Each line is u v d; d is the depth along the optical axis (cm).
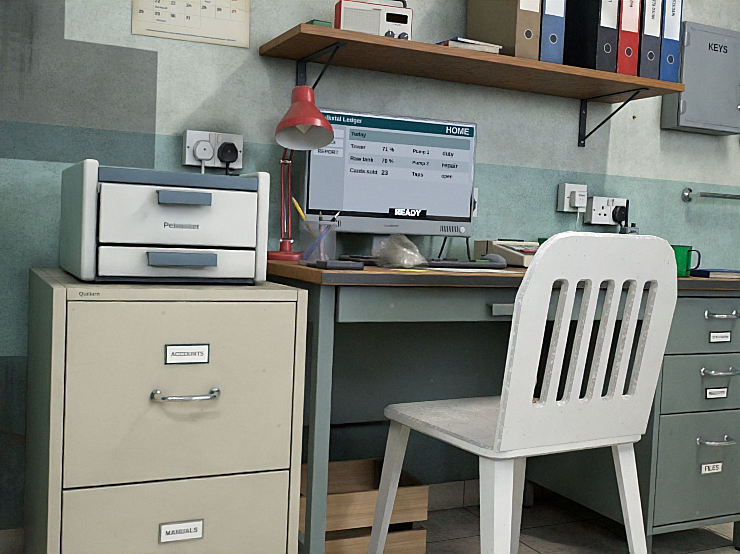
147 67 204.9
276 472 162.2
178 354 152.0
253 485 160.2
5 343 195.0
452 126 223.5
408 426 177.2
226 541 158.6
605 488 221.2
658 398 206.2
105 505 148.3
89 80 199.2
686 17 280.6
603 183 269.7
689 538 235.5
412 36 236.1
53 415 143.5
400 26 216.6
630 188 274.8
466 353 244.2
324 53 209.4
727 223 295.4
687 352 209.4
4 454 196.5
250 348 158.2
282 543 163.7
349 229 214.7
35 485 169.2
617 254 156.1
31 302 188.2
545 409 156.5
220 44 212.2
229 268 163.3
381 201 217.3
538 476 247.0
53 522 144.6
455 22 241.9
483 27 232.2
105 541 148.7
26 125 193.9
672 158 282.0
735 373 211.0
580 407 161.2
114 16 200.7
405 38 215.9
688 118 272.3
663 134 279.5
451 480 251.7
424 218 222.3
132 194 154.3
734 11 290.0
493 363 248.6
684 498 212.4
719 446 216.7
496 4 226.4
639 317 201.7
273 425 161.2
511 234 255.3
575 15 235.4
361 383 229.8
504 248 229.1
